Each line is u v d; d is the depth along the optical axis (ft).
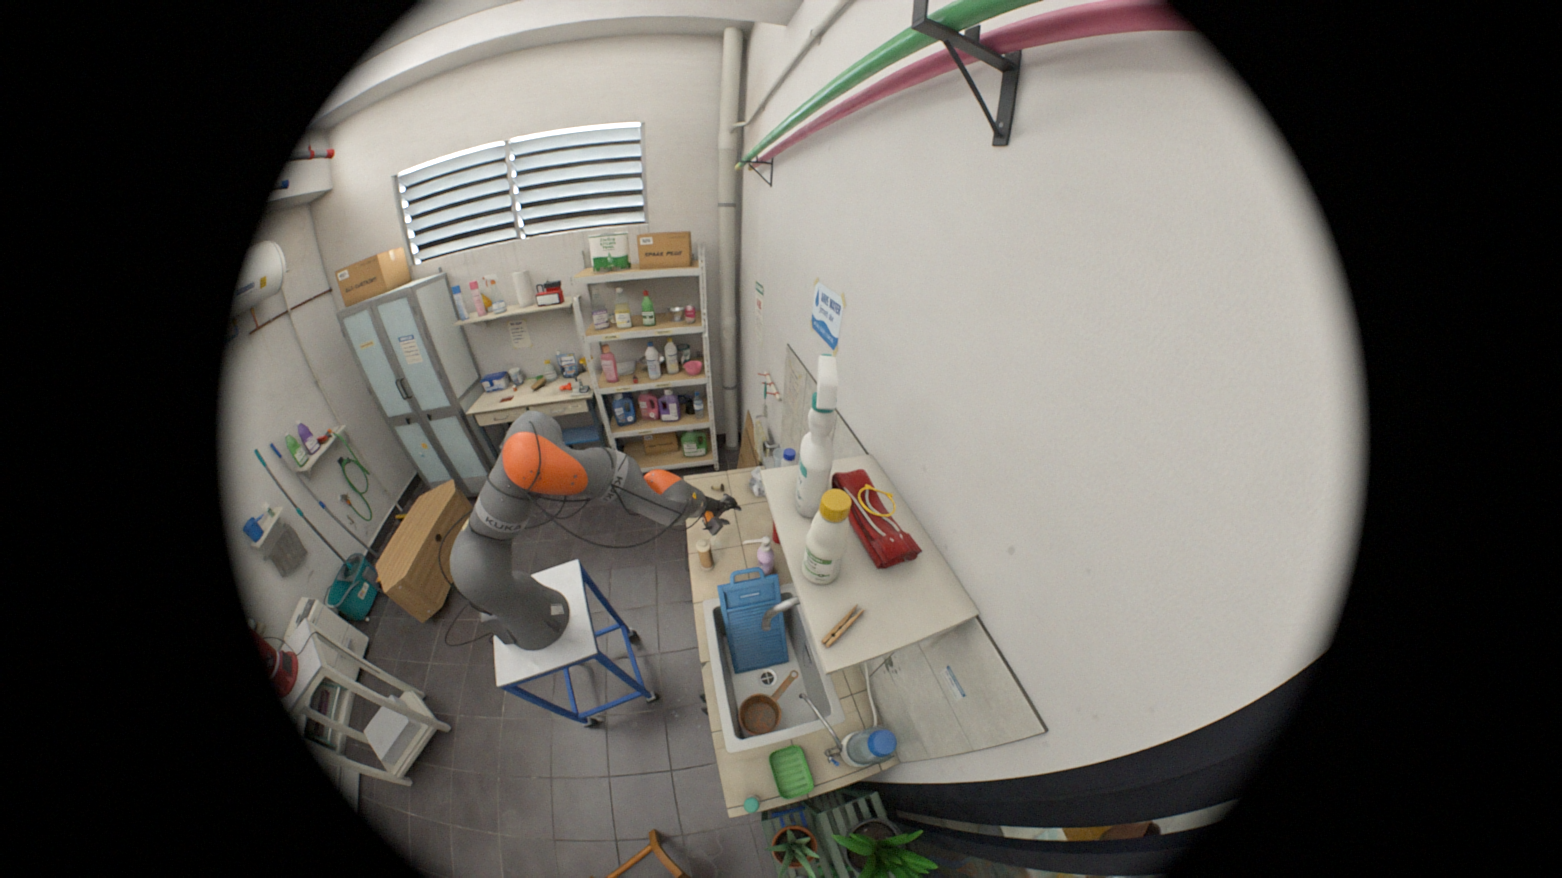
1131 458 0.718
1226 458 0.456
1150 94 0.362
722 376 8.410
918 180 1.376
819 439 1.567
